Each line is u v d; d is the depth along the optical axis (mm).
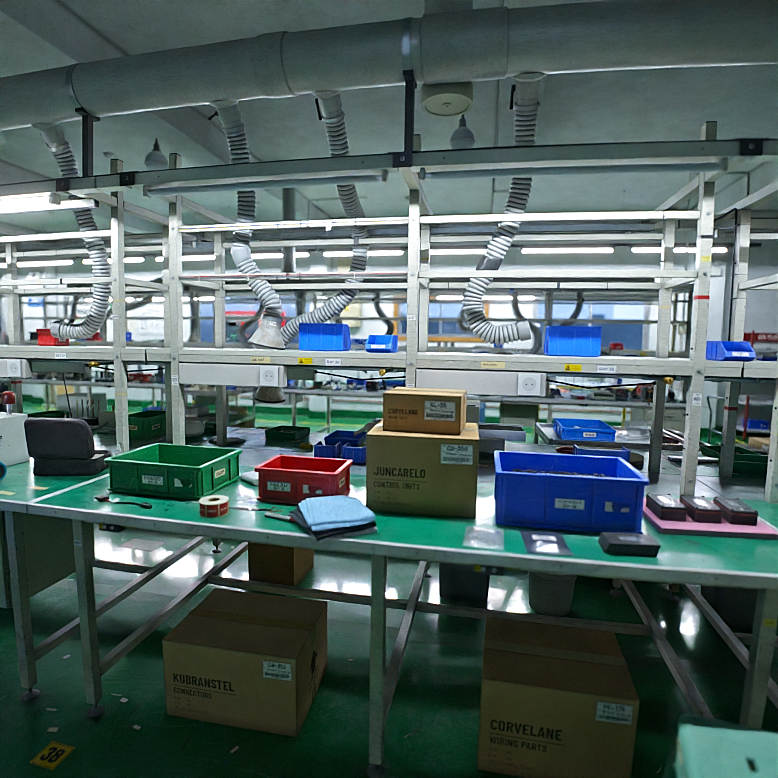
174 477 1689
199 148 4520
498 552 1301
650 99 3996
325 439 2600
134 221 7826
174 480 1690
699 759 1012
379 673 1446
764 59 1460
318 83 1726
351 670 1990
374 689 1454
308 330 2233
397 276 1918
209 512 1513
